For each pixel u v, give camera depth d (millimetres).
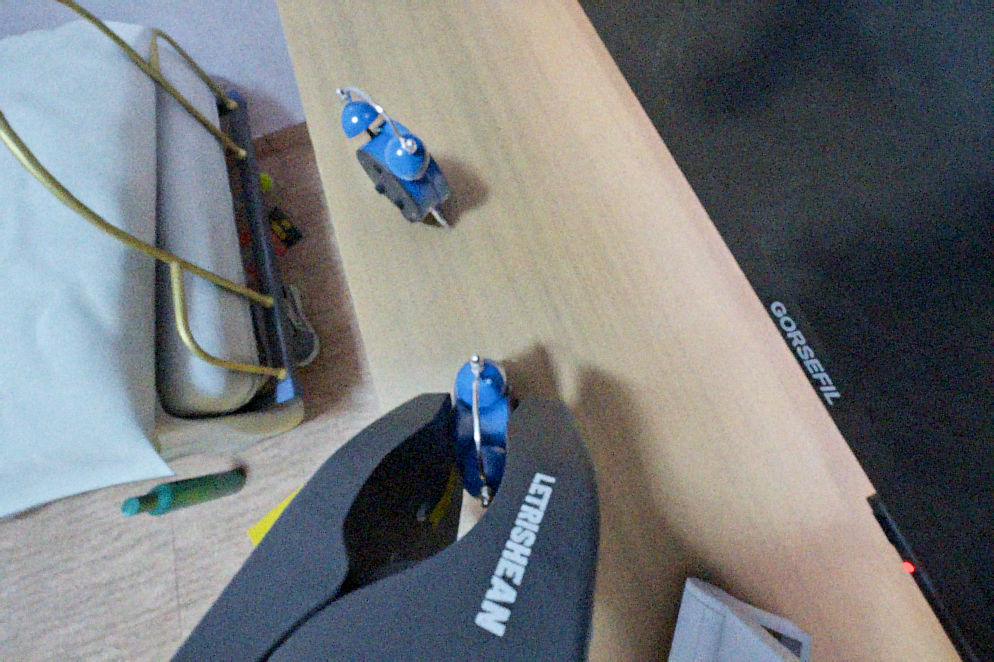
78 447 446
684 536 181
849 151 97
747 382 198
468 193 243
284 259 1087
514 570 63
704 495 185
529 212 236
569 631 54
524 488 81
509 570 63
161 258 528
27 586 892
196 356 532
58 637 856
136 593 869
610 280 220
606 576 179
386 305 226
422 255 233
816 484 183
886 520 126
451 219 239
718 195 149
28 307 442
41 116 514
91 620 861
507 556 66
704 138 145
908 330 99
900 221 92
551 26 278
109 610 864
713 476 187
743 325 206
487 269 227
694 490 186
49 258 469
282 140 1161
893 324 102
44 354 432
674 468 189
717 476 187
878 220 96
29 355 427
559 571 63
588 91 259
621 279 219
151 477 495
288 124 1124
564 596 59
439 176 194
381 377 214
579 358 208
